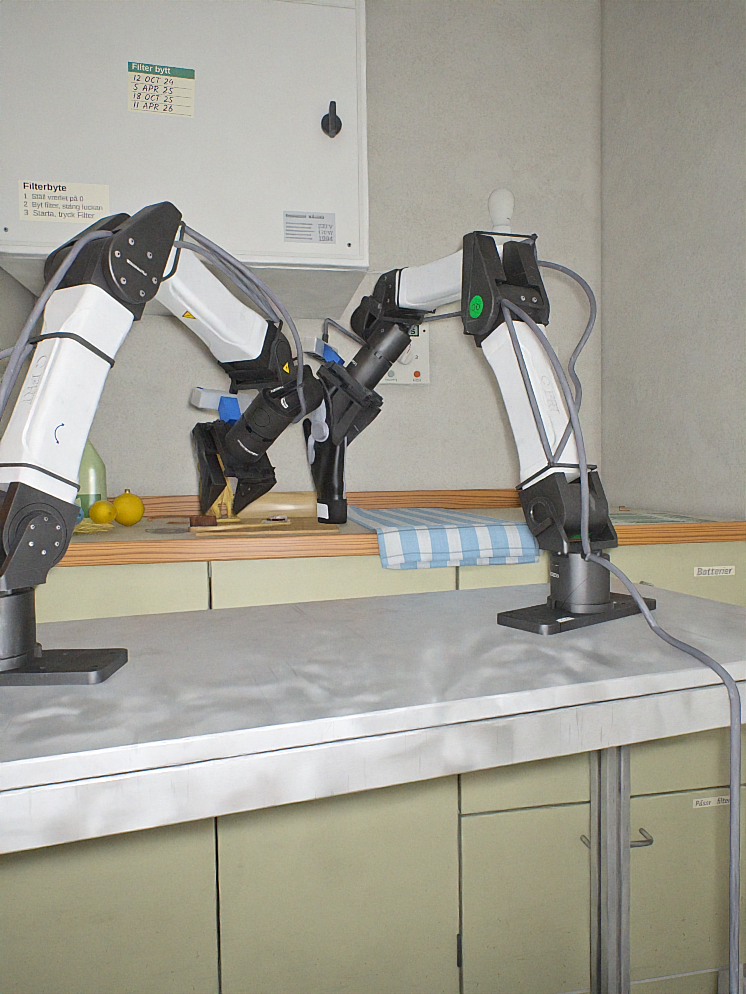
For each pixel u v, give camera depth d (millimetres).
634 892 1093
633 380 1471
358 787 448
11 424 576
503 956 1056
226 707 462
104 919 946
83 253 615
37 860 927
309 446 1147
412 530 973
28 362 1330
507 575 1033
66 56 1011
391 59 1490
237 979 983
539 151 1559
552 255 1574
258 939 986
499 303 772
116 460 1420
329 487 1093
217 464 924
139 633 681
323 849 998
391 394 1519
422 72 1504
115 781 399
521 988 1064
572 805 1068
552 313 1580
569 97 1567
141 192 1037
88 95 1018
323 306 1363
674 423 1332
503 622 689
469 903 1043
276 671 544
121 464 1422
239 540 938
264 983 990
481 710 474
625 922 961
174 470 1441
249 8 1055
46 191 1013
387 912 1020
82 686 513
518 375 771
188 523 1224
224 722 434
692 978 1187
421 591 1010
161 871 958
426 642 628
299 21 1069
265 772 428
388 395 1518
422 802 1023
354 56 1087
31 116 1006
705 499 1246
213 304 753
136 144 1033
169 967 965
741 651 581
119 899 949
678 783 1099
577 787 1068
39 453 555
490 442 1565
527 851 1057
